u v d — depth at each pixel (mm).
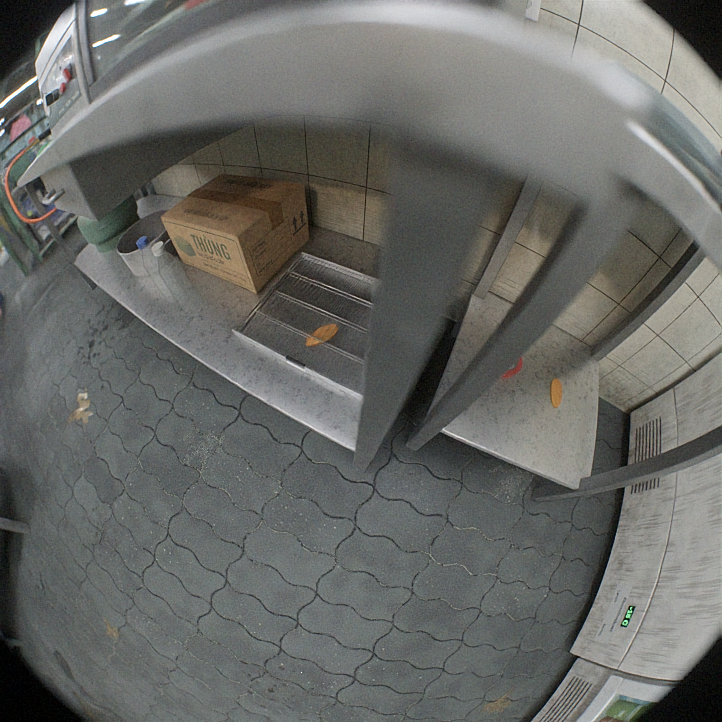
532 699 280
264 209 606
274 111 54
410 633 499
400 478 722
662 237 343
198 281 752
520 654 417
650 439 592
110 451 681
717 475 232
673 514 344
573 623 440
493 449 550
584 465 523
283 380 611
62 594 334
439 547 627
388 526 657
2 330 890
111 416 740
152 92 51
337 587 569
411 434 745
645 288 465
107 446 687
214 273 749
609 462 724
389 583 578
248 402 808
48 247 1212
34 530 428
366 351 654
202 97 53
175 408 780
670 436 495
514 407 598
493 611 517
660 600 197
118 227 802
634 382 693
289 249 766
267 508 664
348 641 485
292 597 546
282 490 692
